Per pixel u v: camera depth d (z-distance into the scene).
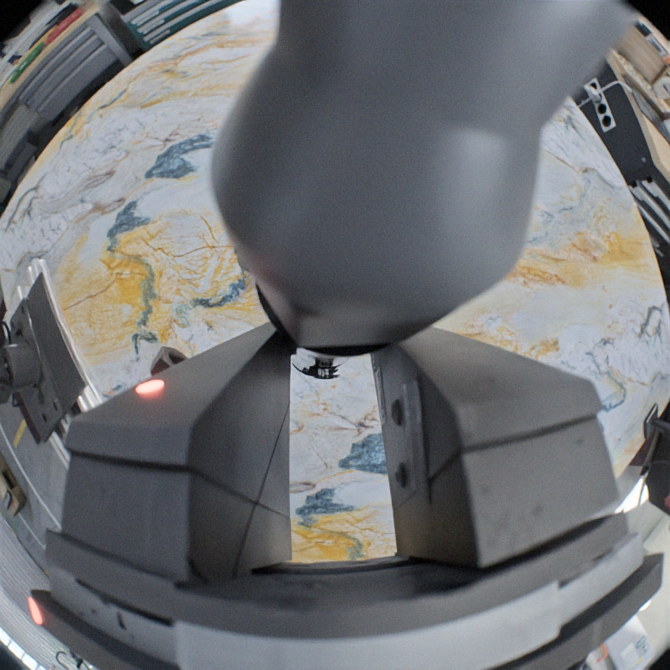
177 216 0.296
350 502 0.341
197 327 0.312
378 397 0.099
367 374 0.323
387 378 0.080
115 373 0.314
